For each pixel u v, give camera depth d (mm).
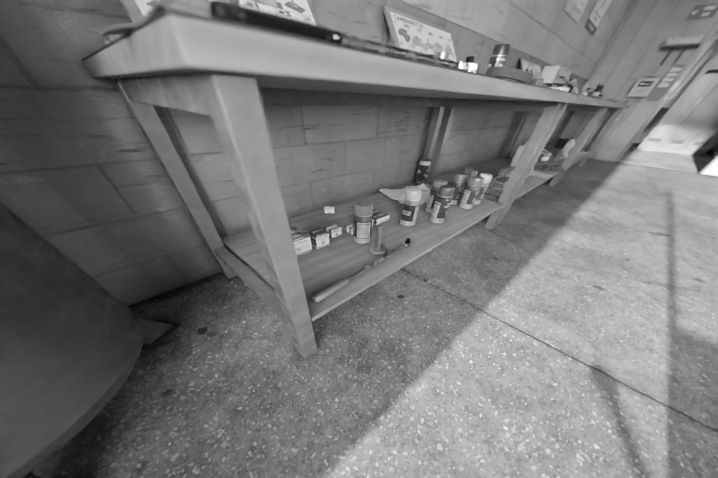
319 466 511
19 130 519
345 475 500
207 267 994
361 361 718
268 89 732
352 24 855
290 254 433
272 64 226
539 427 588
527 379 690
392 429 573
